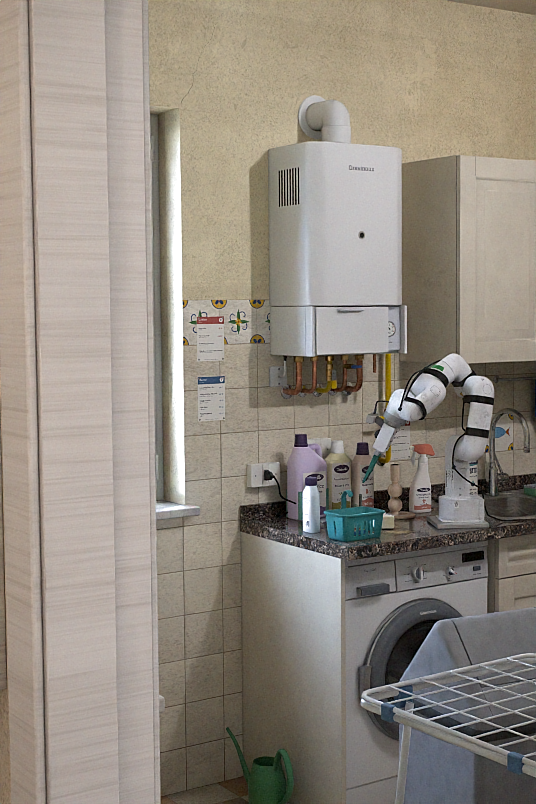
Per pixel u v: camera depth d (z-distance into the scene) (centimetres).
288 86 436.3
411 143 467.3
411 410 405.9
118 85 123.4
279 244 429.9
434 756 317.0
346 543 390.4
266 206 434.2
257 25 428.1
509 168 449.8
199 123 418.0
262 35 429.4
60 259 119.7
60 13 118.3
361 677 395.3
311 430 449.7
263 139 432.0
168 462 431.5
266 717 427.2
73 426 121.4
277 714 421.4
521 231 454.9
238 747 423.4
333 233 418.1
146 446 127.4
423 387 410.5
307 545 402.0
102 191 121.7
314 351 417.3
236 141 426.2
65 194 119.6
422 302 457.0
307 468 432.3
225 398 429.3
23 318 119.3
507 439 502.2
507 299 453.0
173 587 422.4
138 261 125.7
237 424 432.5
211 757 434.5
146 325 126.6
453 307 443.3
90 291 121.6
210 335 424.6
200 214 420.2
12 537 124.2
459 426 487.8
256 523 427.7
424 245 454.6
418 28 466.0
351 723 396.4
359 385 450.1
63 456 121.0
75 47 119.3
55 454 120.6
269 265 435.6
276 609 418.8
